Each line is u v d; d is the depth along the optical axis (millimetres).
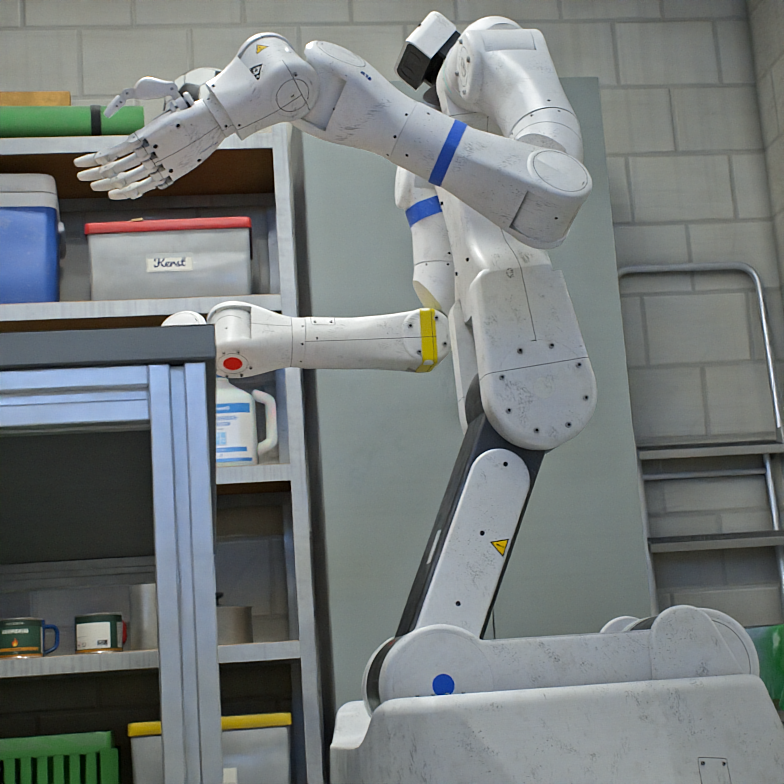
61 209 4075
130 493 2104
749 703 1988
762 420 4201
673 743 1897
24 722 3820
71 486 2004
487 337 2110
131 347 1320
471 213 2193
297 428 3583
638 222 4278
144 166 1839
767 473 4149
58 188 3998
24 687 3837
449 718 1819
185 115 1806
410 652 2002
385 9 4321
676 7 4426
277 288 4108
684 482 4140
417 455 3643
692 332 4230
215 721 1274
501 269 2134
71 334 1316
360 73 1840
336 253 3722
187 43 4233
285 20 4280
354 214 3747
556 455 3682
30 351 1309
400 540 3597
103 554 2872
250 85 1798
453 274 2430
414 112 1847
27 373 1315
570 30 4373
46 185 3711
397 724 1858
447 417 3670
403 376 3678
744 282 4278
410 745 1833
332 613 3545
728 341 4237
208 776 1264
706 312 4247
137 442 1713
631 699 1903
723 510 4137
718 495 4144
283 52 1817
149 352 1321
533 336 2121
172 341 1325
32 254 3670
